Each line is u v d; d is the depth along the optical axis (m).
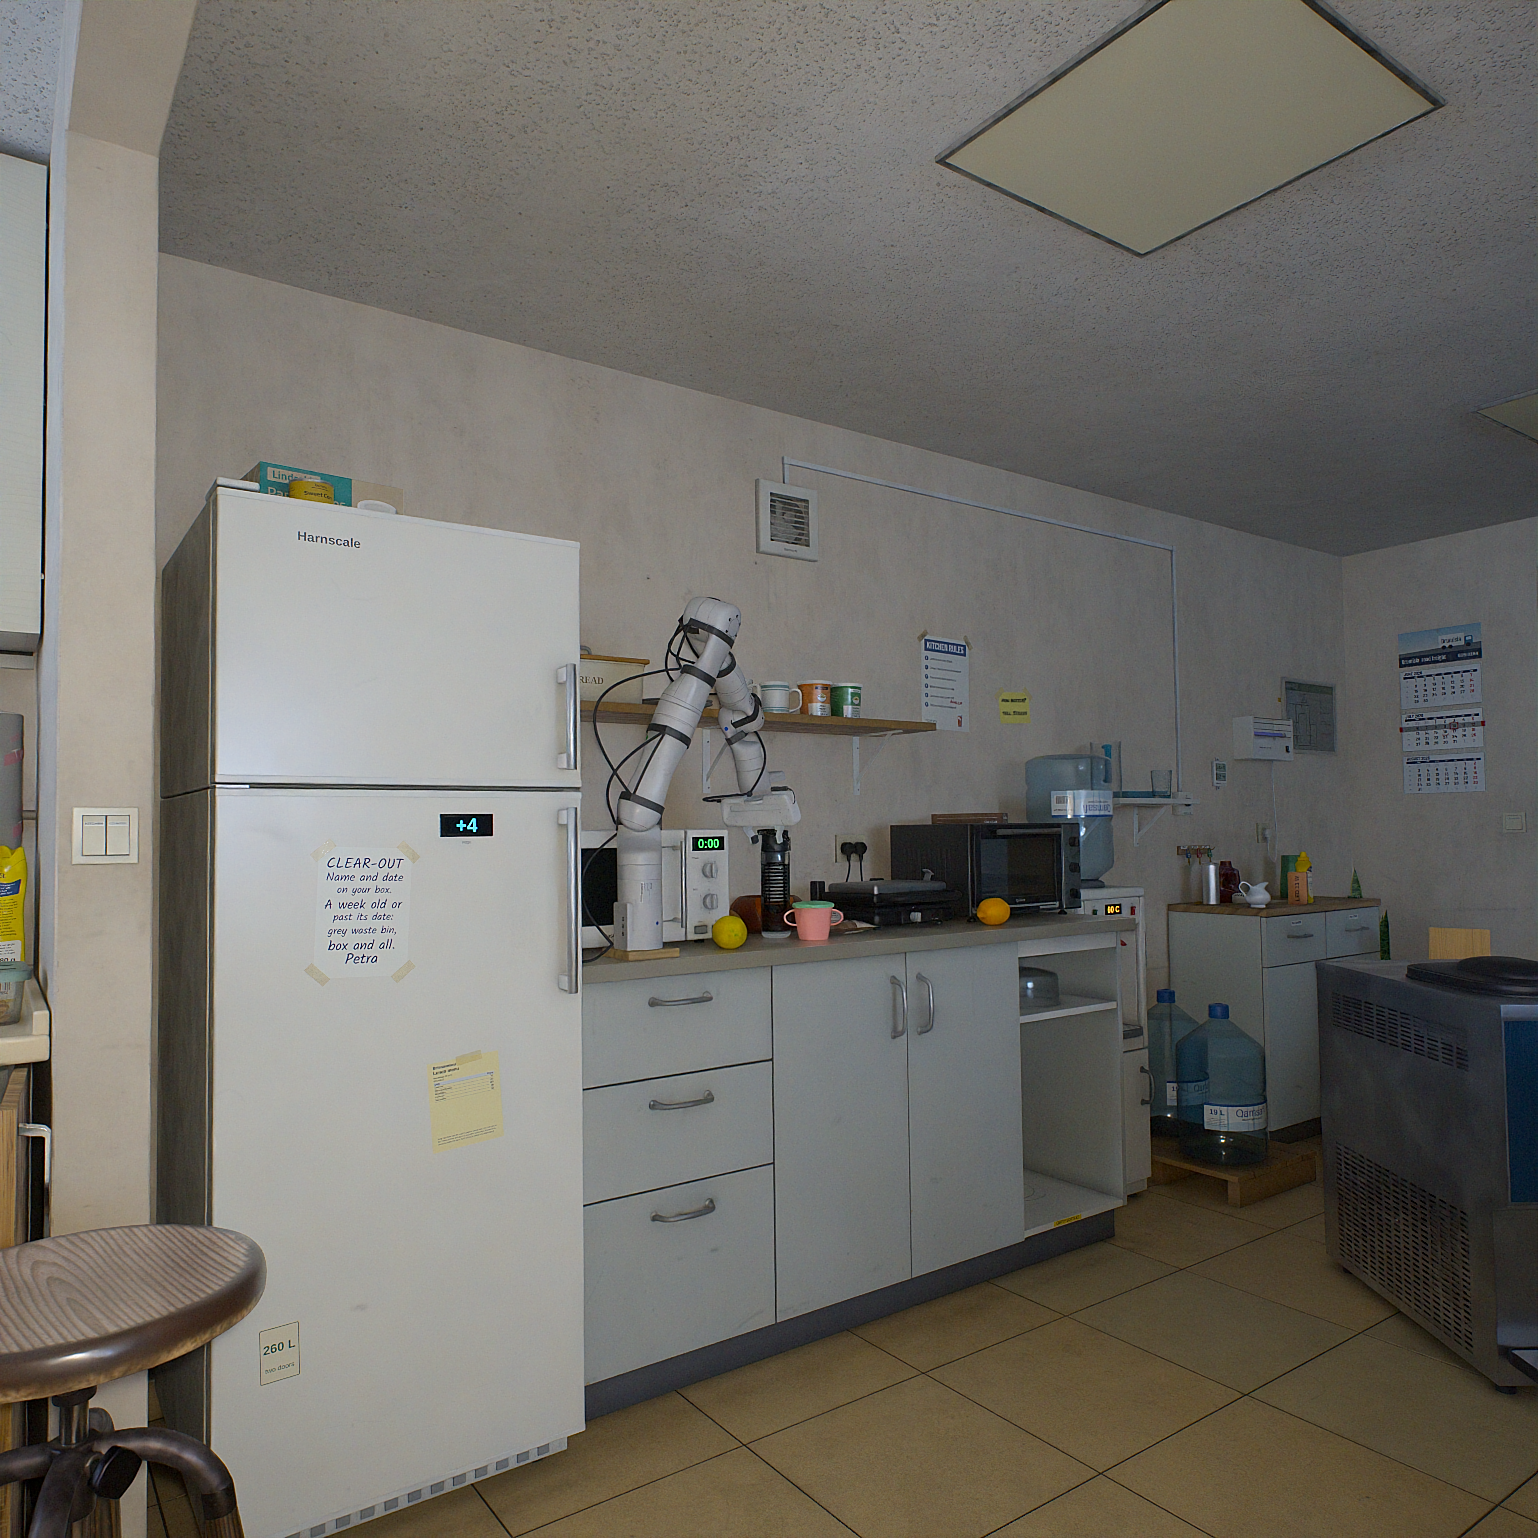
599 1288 2.128
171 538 2.284
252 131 1.906
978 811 3.622
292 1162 1.727
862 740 3.346
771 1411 2.202
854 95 1.833
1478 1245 2.274
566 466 2.811
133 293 1.625
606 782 2.841
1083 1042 3.195
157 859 2.246
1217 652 4.449
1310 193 2.135
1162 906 4.173
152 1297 1.087
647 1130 2.202
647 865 2.243
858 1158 2.511
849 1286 2.482
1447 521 4.474
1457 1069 2.337
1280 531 4.593
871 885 2.807
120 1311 1.055
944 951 2.693
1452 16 1.671
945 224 2.228
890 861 3.392
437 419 2.621
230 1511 1.148
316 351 2.467
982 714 3.651
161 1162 2.127
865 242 2.292
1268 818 4.615
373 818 1.820
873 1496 1.917
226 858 1.690
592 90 1.812
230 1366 1.665
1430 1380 2.291
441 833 1.883
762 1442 2.091
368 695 1.823
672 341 2.742
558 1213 1.980
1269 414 3.282
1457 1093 2.338
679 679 2.268
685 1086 2.257
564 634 2.032
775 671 3.167
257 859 1.715
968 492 3.655
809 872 3.209
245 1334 1.679
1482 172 2.074
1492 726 4.537
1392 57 1.751
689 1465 2.018
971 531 3.656
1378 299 2.571
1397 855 4.835
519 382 2.746
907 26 1.677
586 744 2.812
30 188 1.937
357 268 2.370
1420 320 2.681
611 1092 2.160
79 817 1.552
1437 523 4.502
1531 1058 2.188
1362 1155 2.724
